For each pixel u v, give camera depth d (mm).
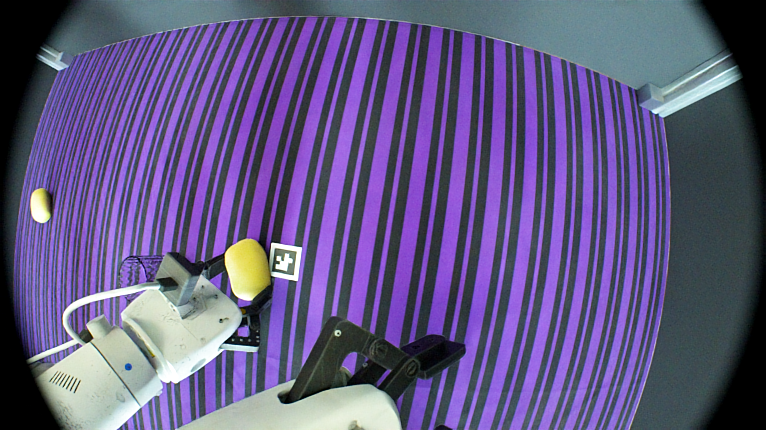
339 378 132
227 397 333
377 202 355
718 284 227
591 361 327
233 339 240
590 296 337
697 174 286
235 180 362
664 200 347
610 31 274
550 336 334
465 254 347
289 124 368
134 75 390
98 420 102
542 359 331
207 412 330
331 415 84
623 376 322
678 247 318
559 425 318
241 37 387
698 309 254
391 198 356
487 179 355
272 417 80
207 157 367
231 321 238
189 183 364
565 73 370
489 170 357
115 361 133
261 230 355
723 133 229
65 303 350
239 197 360
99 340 137
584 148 357
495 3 304
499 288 342
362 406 90
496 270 344
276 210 357
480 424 324
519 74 370
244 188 361
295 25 386
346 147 363
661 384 282
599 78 369
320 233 353
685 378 241
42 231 366
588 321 334
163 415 329
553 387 326
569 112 363
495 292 342
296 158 363
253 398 96
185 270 182
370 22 383
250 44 385
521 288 341
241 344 241
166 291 167
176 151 370
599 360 327
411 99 368
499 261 345
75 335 130
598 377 324
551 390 325
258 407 87
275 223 356
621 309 333
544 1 273
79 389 100
